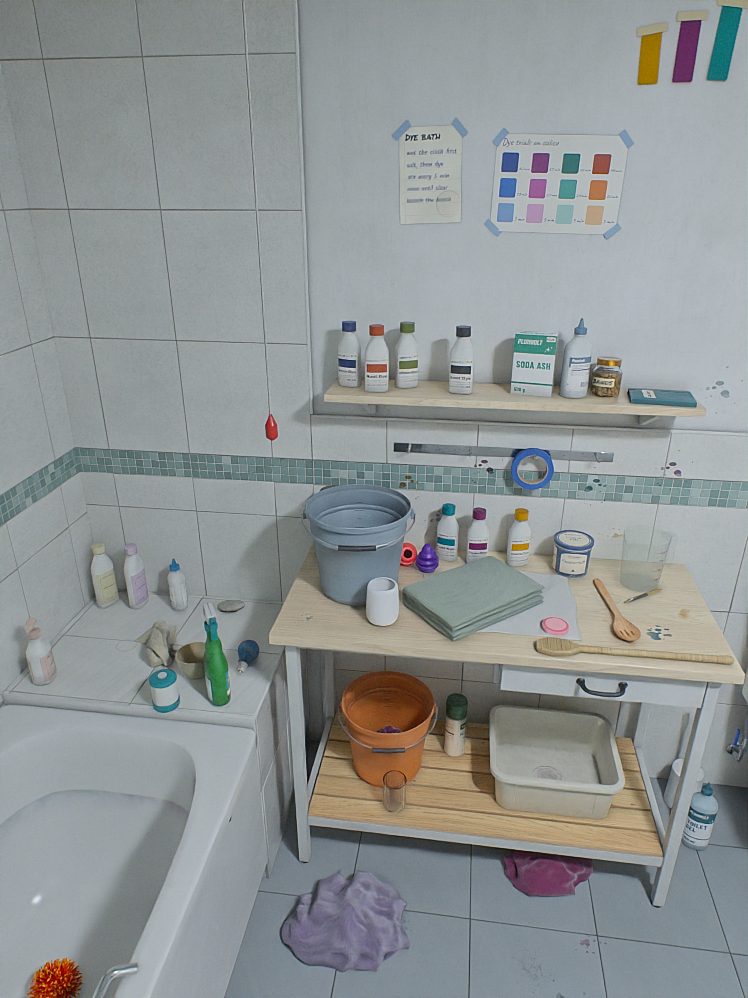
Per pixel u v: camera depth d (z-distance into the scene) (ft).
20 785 5.575
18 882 5.613
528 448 6.108
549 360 5.484
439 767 6.803
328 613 5.655
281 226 5.690
